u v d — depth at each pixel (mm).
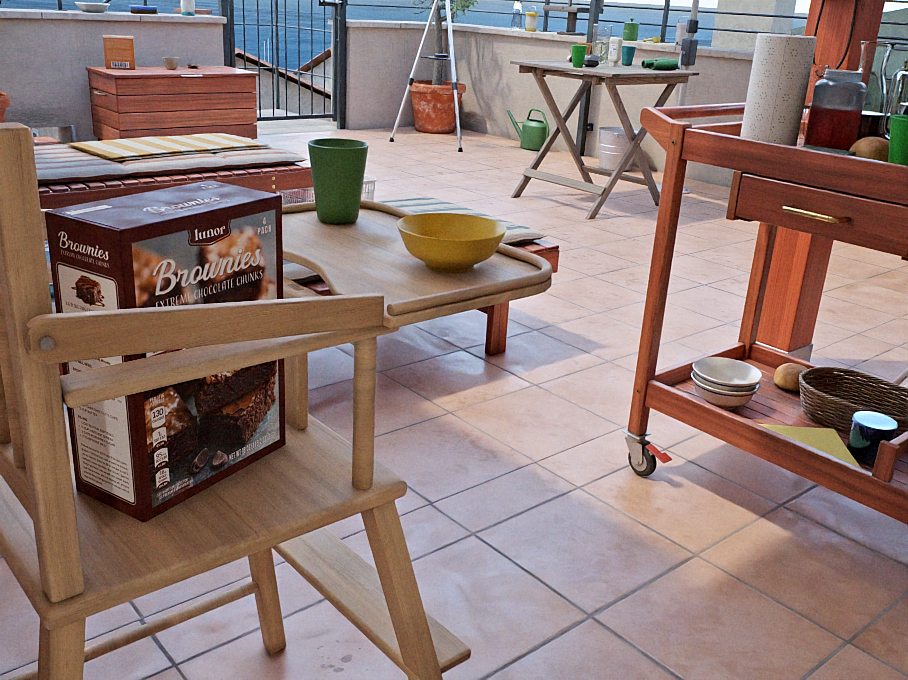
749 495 2026
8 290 623
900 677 1492
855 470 1663
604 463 2130
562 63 4691
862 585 1728
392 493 922
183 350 752
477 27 6924
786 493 2044
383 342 2783
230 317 717
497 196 4910
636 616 1604
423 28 7040
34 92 5385
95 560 777
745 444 1837
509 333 2919
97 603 735
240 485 906
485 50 6947
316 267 960
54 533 699
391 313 818
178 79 5363
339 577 1152
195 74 5404
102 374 698
